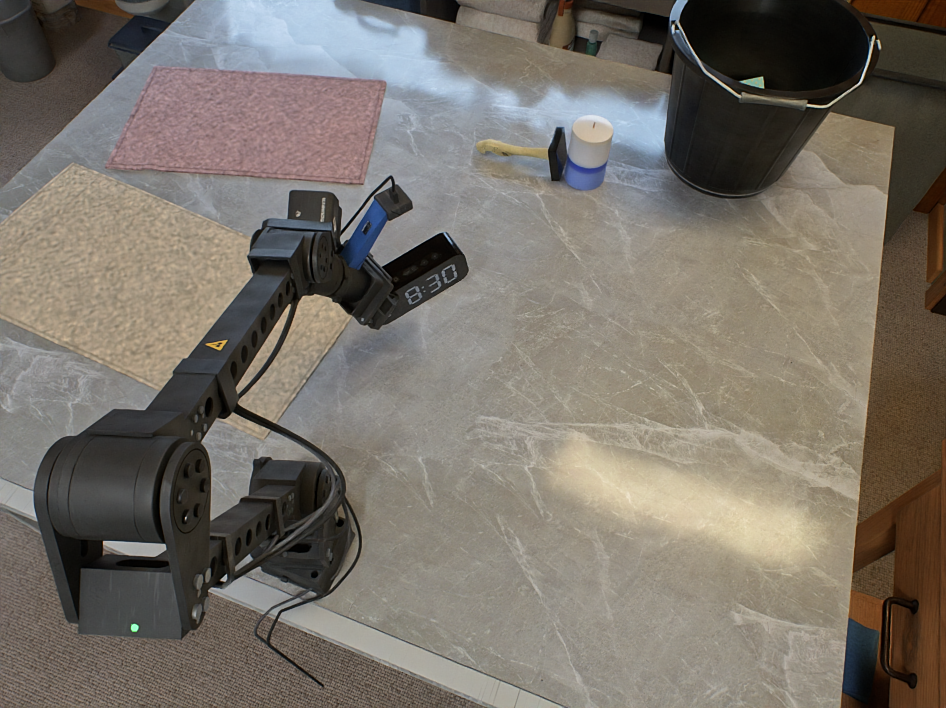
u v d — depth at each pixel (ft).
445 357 3.671
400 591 3.039
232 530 1.982
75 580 1.500
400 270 3.241
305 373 3.594
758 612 3.016
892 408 6.473
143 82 4.797
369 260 3.100
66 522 1.390
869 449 6.251
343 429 3.443
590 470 3.348
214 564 1.982
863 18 3.818
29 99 8.538
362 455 3.372
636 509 3.250
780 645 2.948
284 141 4.495
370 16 5.238
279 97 4.719
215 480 3.294
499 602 3.021
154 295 3.839
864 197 4.327
